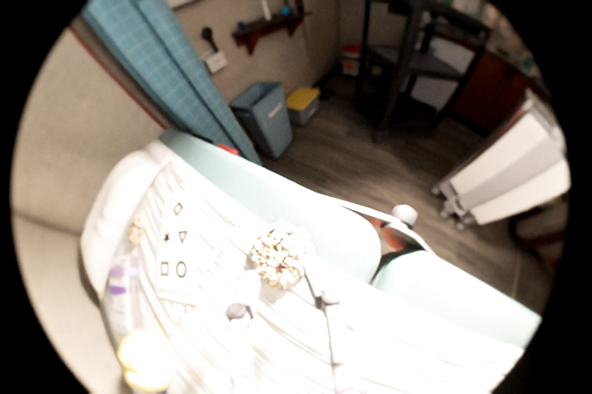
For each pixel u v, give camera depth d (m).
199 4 0.309
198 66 0.368
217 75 0.650
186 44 0.286
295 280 0.132
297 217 0.170
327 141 1.213
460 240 0.638
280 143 1.149
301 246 0.140
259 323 0.123
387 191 0.925
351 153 1.114
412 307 0.100
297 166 1.164
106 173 0.344
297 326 0.116
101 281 0.165
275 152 1.164
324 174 1.085
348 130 1.224
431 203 0.804
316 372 0.090
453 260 0.607
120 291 0.138
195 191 0.215
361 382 0.073
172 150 0.309
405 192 0.888
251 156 0.878
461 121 0.994
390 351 0.083
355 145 1.139
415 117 0.918
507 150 0.220
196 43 0.445
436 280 0.103
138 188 0.235
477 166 0.389
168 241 0.187
